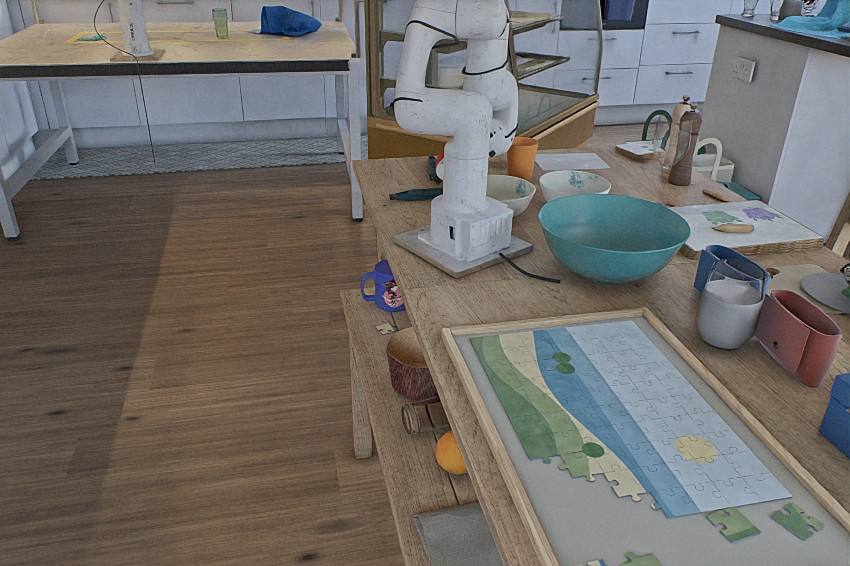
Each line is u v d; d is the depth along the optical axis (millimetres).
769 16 3189
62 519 1698
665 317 1124
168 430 1990
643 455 825
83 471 1842
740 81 3124
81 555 1605
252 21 4030
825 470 820
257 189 3683
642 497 769
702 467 809
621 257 1116
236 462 1880
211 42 3229
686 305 1159
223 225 3264
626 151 1851
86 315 2536
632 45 4590
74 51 2986
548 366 983
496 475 805
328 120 4457
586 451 830
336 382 2202
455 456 1183
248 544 1640
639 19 4515
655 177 1714
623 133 4711
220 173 3892
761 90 2996
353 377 1769
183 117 4197
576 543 711
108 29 3514
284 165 4010
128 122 4143
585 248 1127
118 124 4136
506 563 709
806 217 3095
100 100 4054
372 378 1470
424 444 1291
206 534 1664
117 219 3307
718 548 709
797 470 797
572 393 929
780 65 2872
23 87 3870
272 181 3792
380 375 1479
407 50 1234
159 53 2907
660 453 828
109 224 3254
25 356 2302
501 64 1357
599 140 4559
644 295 1187
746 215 1455
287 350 2356
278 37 3379
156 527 1680
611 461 815
